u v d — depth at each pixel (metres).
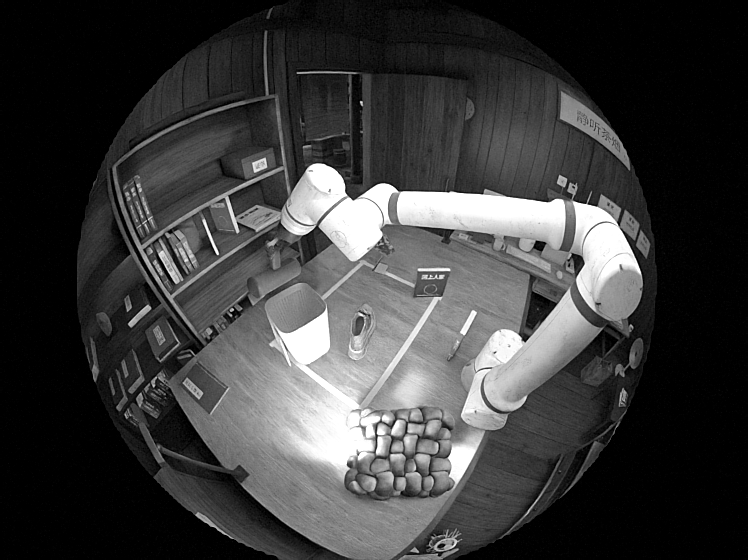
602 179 1.225
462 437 0.780
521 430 1.410
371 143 2.259
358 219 0.523
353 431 0.710
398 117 1.919
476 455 0.719
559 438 1.260
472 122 1.764
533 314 1.928
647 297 1.168
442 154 1.923
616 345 1.374
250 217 1.369
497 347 0.762
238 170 1.063
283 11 0.681
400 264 1.515
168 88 0.581
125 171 0.635
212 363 0.996
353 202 0.541
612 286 0.230
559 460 0.972
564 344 0.360
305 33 1.011
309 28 0.972
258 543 0.454
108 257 0.677
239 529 0.511
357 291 1.350
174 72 0.510
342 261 1.536
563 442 1.216
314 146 3.709
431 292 1.289
